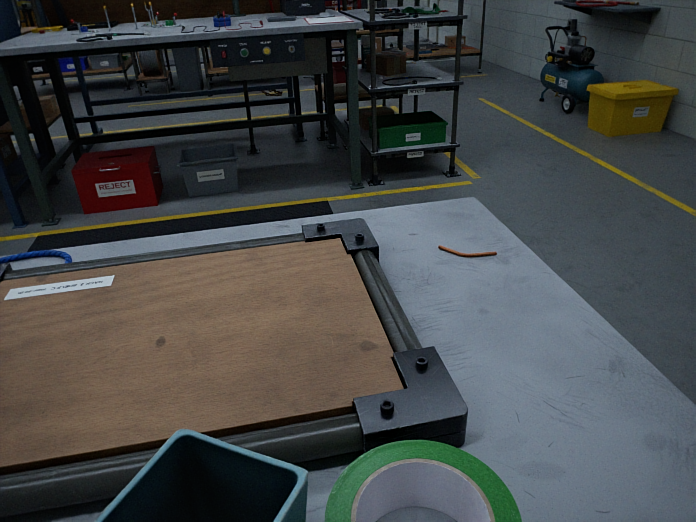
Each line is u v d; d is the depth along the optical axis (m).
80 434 0.387
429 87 2.936
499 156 3.472
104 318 0.516
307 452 0.375
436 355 0.441
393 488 0.344
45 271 0.603
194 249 0.631
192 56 5.316
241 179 3.301
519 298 0.567
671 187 2.920
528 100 4.739
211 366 0.448
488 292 0.580
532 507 0.353
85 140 3.410
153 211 2.929
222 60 2.593
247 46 2.585
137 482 0.280
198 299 0.539
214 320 0.506
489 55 6.444
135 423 0.395
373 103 2.911
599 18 4.404
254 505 0.310
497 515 0.301
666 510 0.346
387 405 0.391
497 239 0.686
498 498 0.310
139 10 3.774
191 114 4.809
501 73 5.840
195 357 0.459
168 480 0.302
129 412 0.405
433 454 0.340
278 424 0.396
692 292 2.031
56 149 4.051
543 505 0.354
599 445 0.395
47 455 0.371
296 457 0.375
